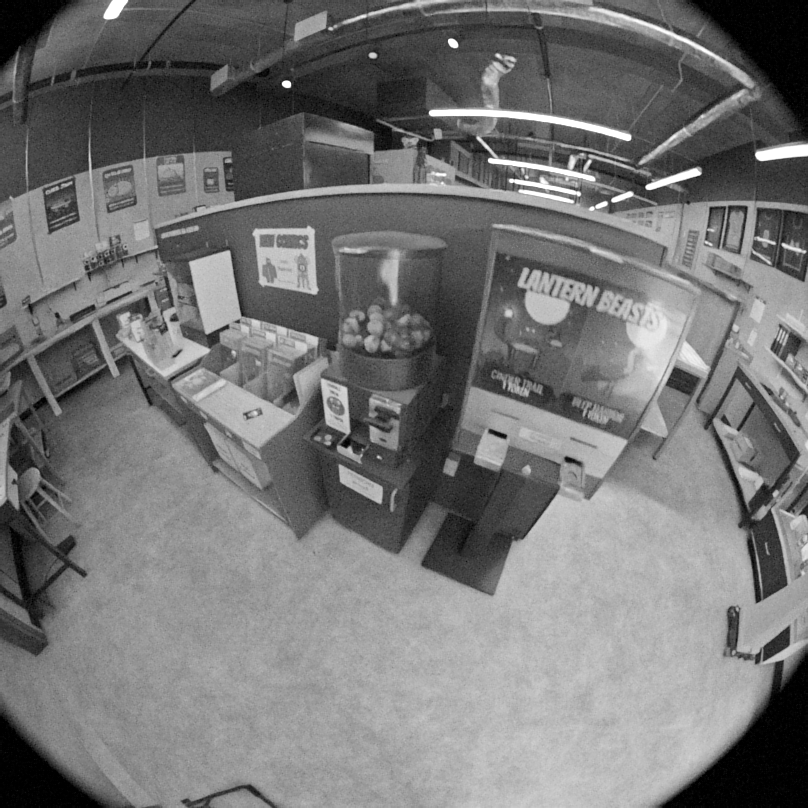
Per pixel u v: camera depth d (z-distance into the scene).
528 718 0.622
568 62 1.632
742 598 0.577
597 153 3.710
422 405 0.939
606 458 0.567
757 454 1.184
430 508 1.596
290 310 1.444
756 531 0.801
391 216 0.932
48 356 2.119
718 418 2.150
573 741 0.449
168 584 1.079
